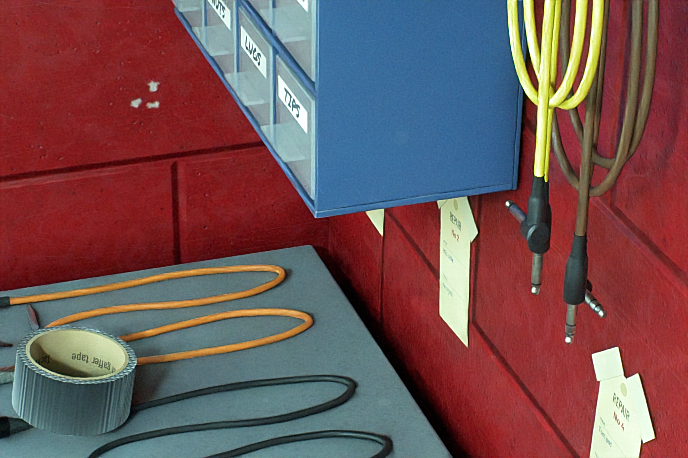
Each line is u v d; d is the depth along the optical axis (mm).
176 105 1602
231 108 1622
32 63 1538
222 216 1672
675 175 1023
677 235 1031
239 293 1591
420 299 1487
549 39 956
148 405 1435
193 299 1592
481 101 1200
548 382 1248
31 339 1409
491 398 1360
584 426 1199
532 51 1000
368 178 1199
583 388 1191
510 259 1283
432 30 1162
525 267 1258
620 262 1109
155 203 1642
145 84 1583
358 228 1625
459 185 1226
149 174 1626
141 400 1448
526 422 1298
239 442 1398
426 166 1210
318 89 1155
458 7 1161
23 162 1579
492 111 1207
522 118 1225
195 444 1395
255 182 1667
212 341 1530
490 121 1210
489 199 1305
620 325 1122
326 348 1523
